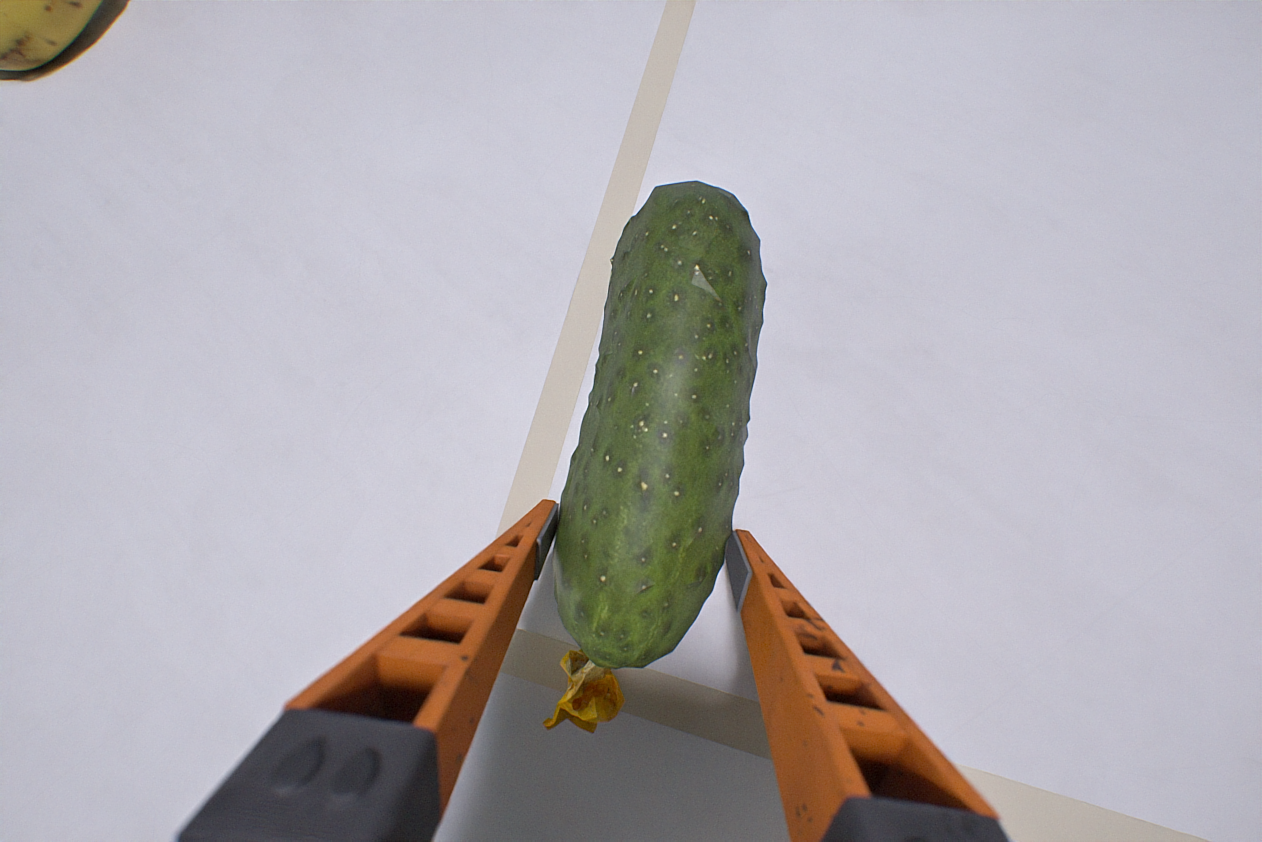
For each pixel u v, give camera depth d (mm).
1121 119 148
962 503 123
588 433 105
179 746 129
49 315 175
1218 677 108
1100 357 129
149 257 177
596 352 146
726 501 98
